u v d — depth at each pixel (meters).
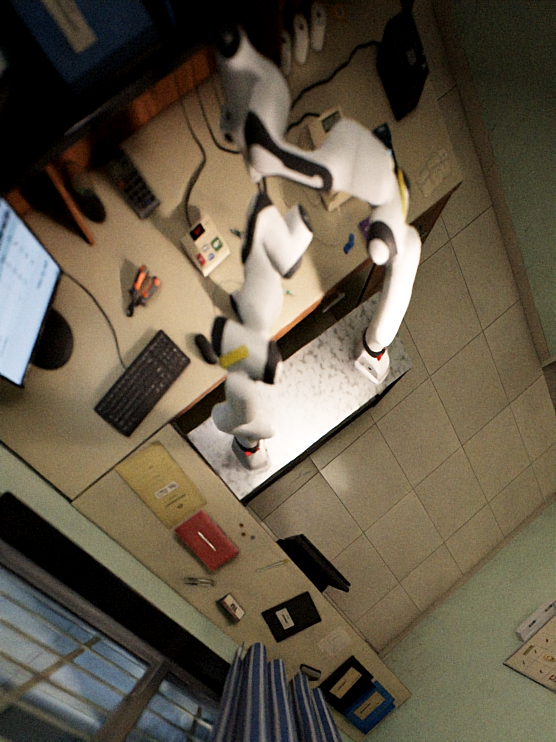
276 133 0.779
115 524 1.317
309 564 1.772
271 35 0.962
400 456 2.387
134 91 0.807
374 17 1.120
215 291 1.200
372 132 1.184
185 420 1.876
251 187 1.146
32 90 0.750
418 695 2.167
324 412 1.586
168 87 0.987
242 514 1.469
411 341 2.165
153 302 1.151
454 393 2.379
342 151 0.797
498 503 2.822
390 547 2.592
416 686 2.246
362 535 2.478
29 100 0.753
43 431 1.157
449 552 2.805
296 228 0.912
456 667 2.134
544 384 2.613
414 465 2.446
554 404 2.704
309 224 0.930
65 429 1.176
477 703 1.815
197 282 1.175
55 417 1.157
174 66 0.821
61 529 1.053
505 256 2.203
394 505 2.492
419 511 2.581
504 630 2.105
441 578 2.862
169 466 1.314
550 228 1.946
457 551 2.831
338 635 1.841
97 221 1.042
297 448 1.595
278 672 1.378
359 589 2.614
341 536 2.422
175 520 1.381
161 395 1.230
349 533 2.436
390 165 0.823
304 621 1.721
